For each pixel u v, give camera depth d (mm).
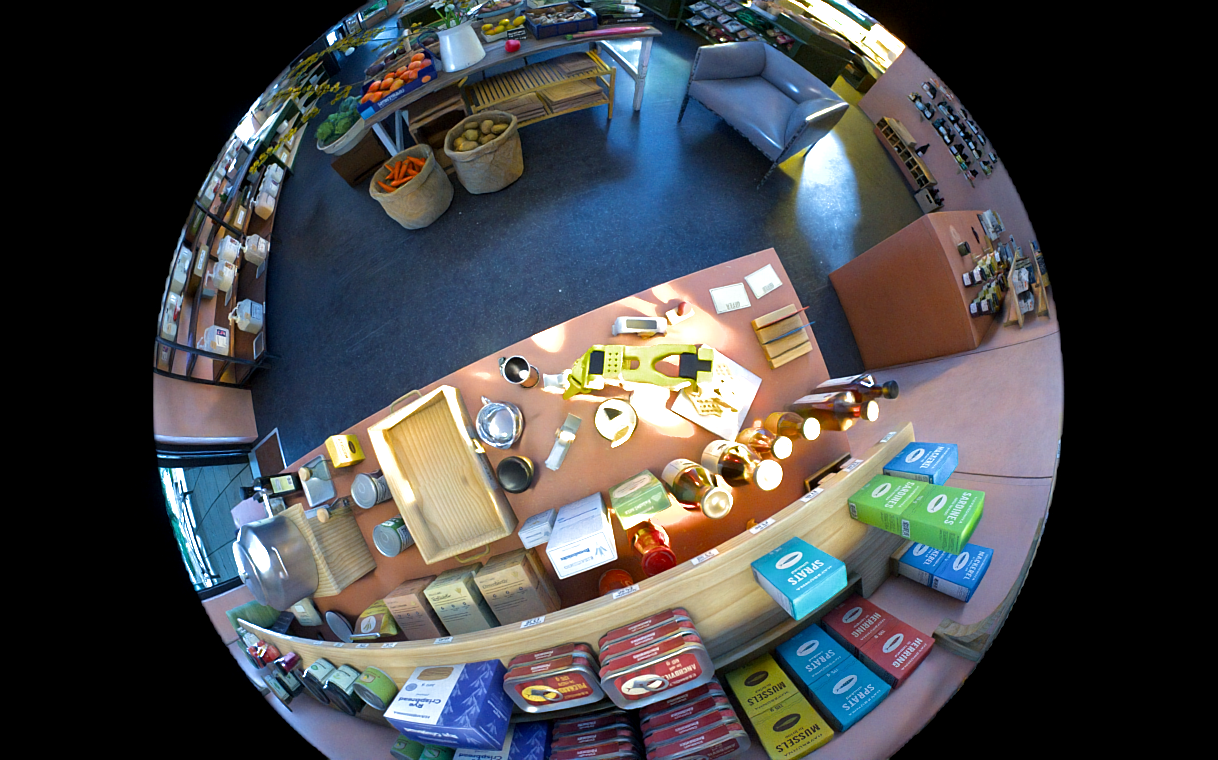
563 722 306
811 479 735
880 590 356
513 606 602
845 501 366
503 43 1021
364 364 1656
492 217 1726
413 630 585
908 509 257
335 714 269
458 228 1716
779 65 1195
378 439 661
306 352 1638
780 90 1369
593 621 347
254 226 1439
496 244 1719
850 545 364
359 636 502
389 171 1347
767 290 772
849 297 1688
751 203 1796
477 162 1405
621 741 254
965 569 197
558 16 996
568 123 1780
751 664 339
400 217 1509
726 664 328
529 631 343
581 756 230
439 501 711
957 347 967
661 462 744
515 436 691
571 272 1727
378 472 677
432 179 1398
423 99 1223
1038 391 217
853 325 1749
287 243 1659
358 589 691
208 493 1453
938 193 1699
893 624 241
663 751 213
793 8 1339
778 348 747
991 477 309
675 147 1797
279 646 298
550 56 1822
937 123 891
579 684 290
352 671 303
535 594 606
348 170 1512
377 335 1668
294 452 1600
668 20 1850
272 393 1607
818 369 771
